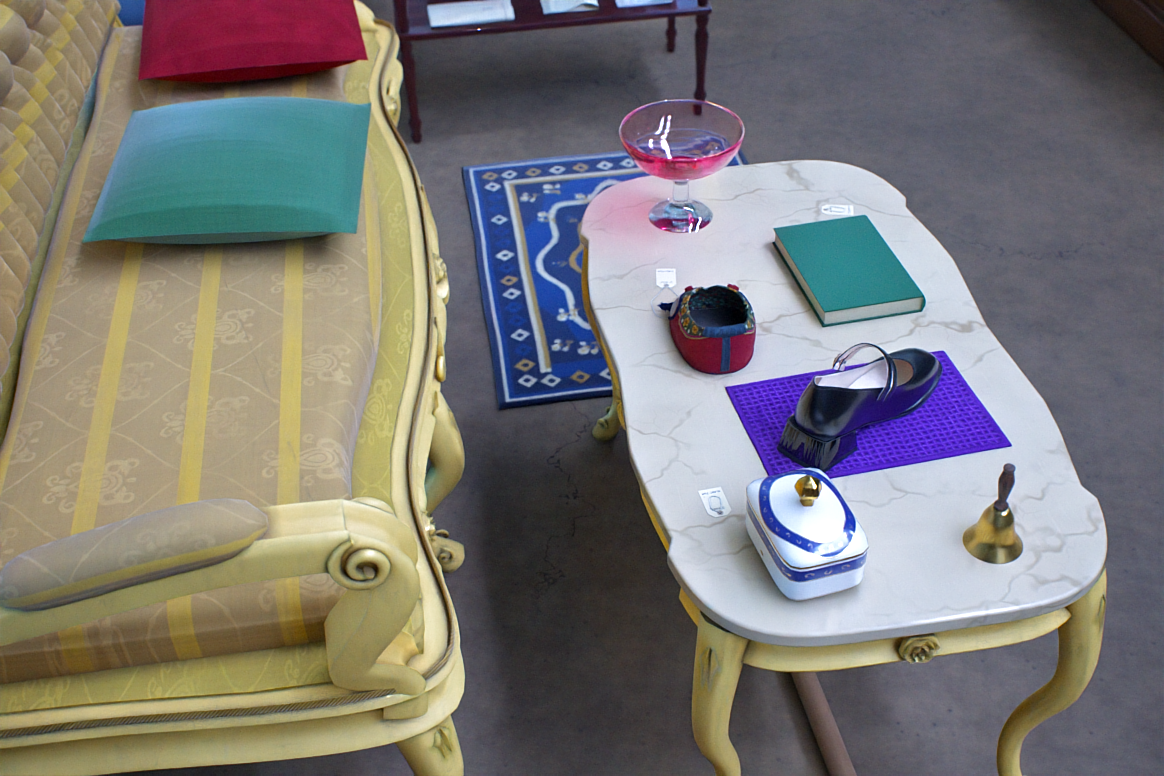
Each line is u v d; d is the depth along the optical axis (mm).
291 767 1782
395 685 1393
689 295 1696
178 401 1645
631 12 2938
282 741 1430
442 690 1467
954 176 2875
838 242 1836
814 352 1694
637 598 1990
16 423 1631
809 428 1501
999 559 1410
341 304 1799
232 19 2229
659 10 2942
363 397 1739
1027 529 1448
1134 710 1810
